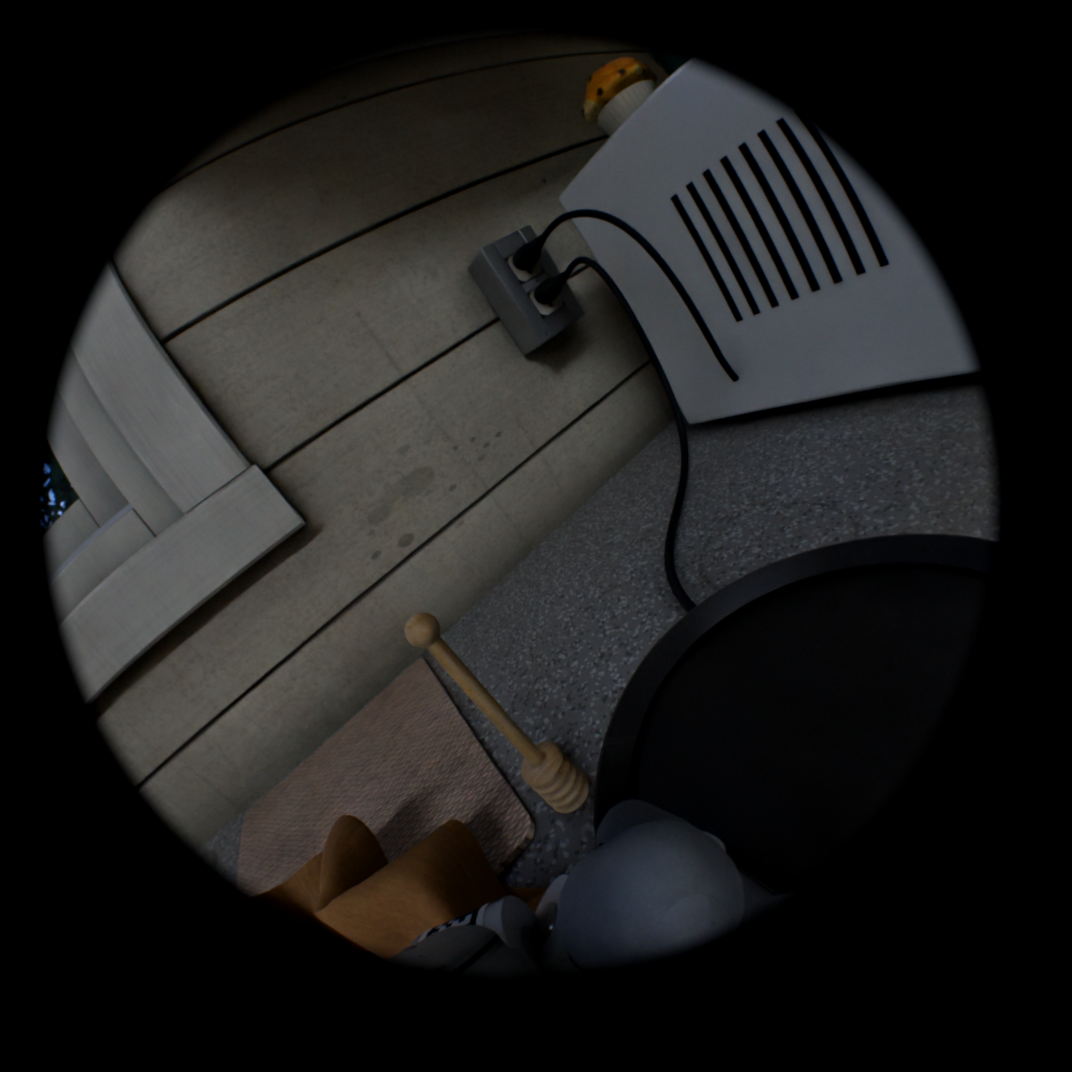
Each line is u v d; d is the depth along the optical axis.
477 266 0.408
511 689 0.263
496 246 0.394
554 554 0.394
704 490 0.328
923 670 0.113
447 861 0.129
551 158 0.469
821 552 0.176
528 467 0.456
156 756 0.303
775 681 0.146
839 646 0.141
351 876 0.138
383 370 0.391
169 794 0.305
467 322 0.426
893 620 0.134
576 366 0.482
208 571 0.313
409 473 0.402
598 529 0.383
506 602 0.370
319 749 0.328
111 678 0.277
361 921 0.112
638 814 0.102
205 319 0.325
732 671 0.162
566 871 0.145
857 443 0.255
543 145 0.463
